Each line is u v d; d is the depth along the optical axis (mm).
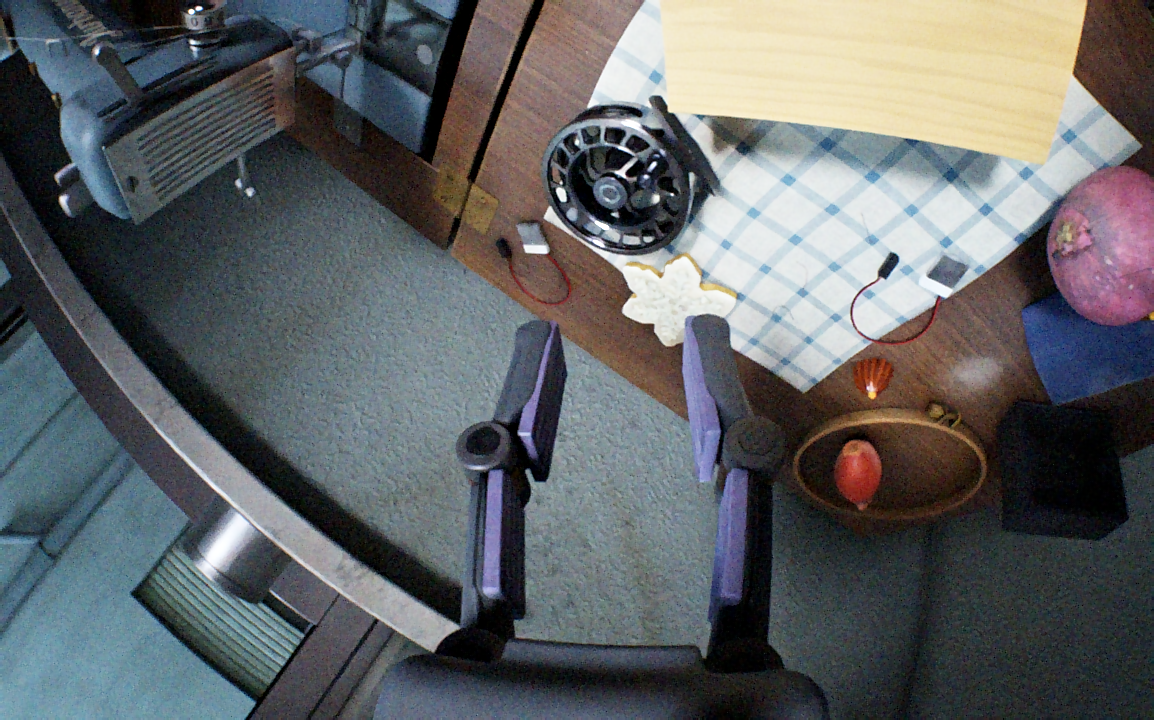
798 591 432
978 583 426
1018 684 275
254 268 400
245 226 416
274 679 293
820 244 254
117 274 331
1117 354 177
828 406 333
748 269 290
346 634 340
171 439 271
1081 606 270
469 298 480
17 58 361
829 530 492
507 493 100
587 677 57
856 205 228
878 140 201
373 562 315
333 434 356
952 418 270
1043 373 215
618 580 379
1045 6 88
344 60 275
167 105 159
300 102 386
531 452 116
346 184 493
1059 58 94
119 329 311
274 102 219
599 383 486
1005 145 122
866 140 204
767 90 158
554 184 268
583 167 269
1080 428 216
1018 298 204
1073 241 130
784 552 454
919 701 371
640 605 372
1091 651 222
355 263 448
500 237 380
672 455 472
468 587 86
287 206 448
